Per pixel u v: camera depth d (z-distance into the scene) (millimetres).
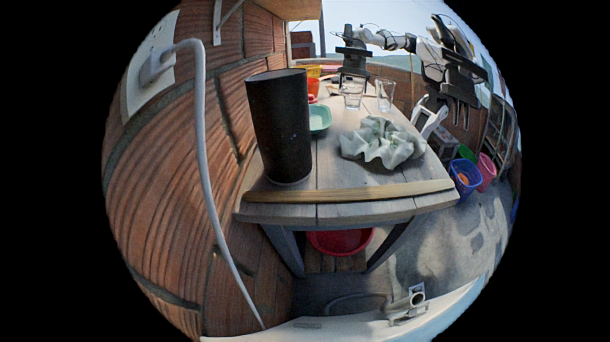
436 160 356
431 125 683
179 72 122
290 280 755
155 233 90
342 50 424
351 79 980
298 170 309
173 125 135
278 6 327
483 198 974
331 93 725
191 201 173
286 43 716
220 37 183
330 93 728
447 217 987
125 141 55
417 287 629
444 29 116
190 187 174
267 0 242
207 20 120
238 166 350
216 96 240
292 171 304
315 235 890
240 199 301
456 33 96
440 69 477
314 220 276
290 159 287
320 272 740
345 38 441
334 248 822
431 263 737
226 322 138
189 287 109
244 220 290
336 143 423
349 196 287
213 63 195
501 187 922
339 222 278
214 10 112
